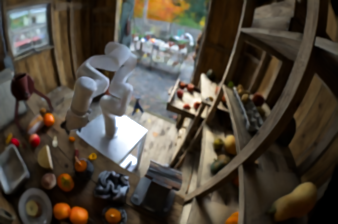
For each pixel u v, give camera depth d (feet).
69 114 1.302
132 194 1.263
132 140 2.749
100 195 1.177
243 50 3.383
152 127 6.097
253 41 1.423
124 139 2.741
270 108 1.616
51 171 1.261
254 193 0.457
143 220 1.007
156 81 10.381
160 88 9.478
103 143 2.555
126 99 2.249
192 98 3.973
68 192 1.109
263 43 1.322
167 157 4.733
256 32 0.927
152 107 7.446
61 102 4.210
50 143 1.641
